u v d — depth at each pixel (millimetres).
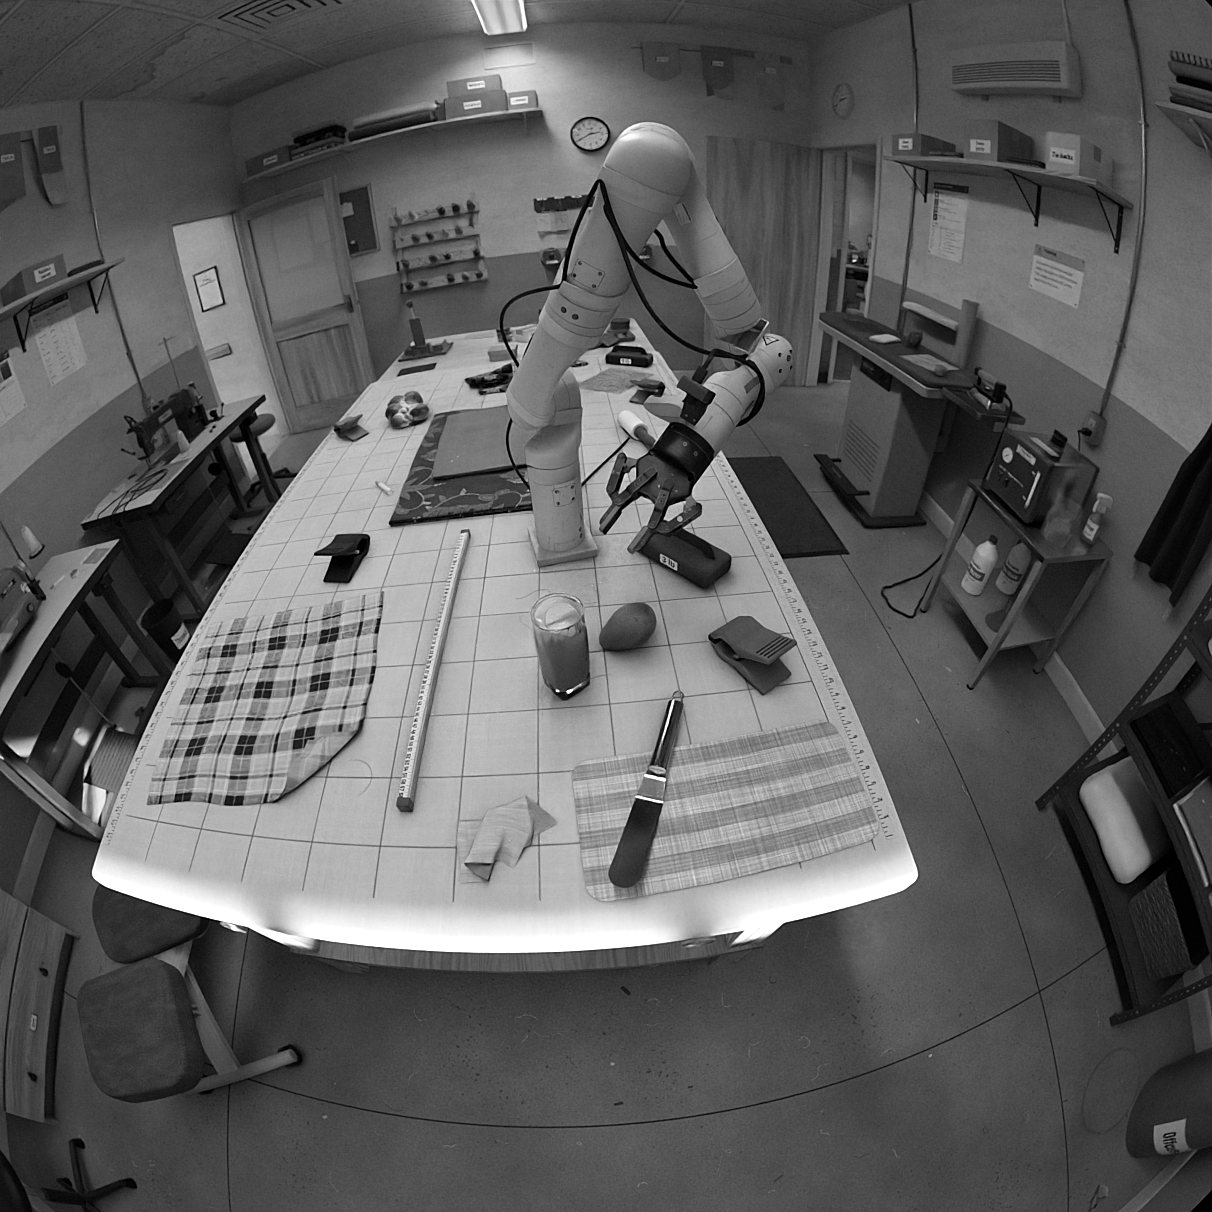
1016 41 706
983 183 1415
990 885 1138
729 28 2088
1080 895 1003
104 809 1345
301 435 3964
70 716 1580
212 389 2795
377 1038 987
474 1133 805
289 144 2474
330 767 670
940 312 2083
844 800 589
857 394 2435
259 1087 809
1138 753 862
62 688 1554
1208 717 813
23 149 659
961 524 1700
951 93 1276
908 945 1074
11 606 1083
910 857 520
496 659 811
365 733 714
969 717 1602
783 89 2408
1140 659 1164
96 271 1381
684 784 632
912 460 2272
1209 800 642
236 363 3608
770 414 3580
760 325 654
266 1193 540
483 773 662
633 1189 681
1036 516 1349
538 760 674
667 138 400
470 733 711
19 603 1076
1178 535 926
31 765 1157
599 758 672
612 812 611
